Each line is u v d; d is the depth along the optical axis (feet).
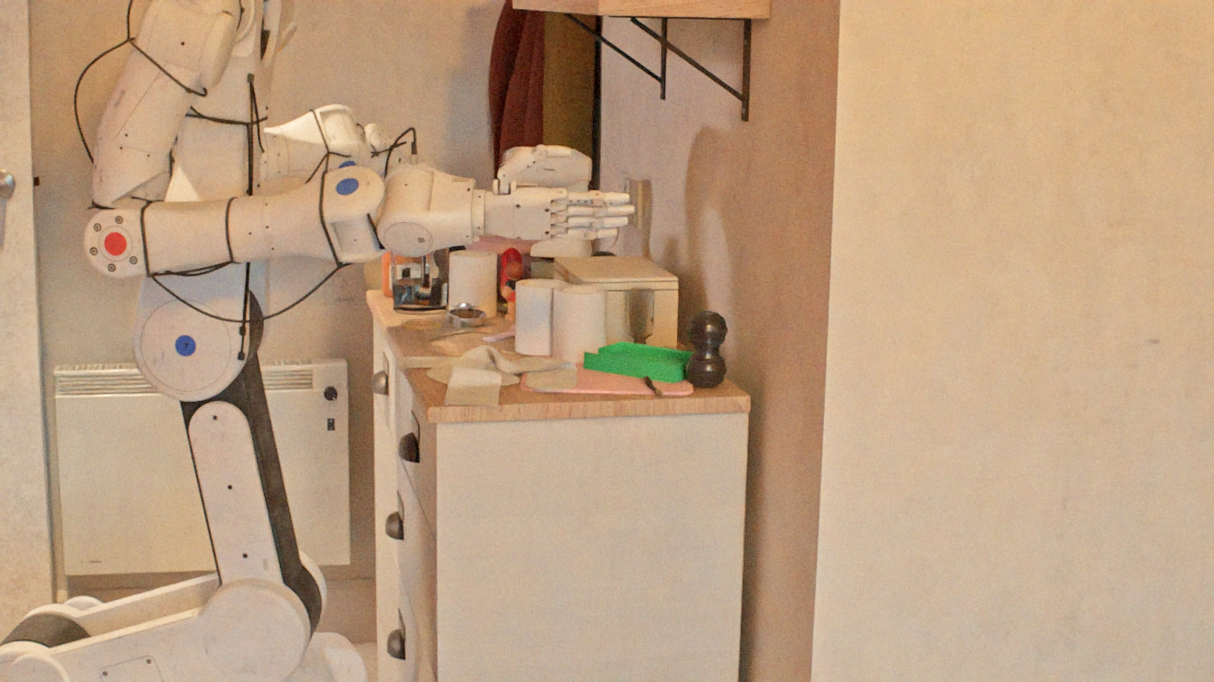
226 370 7.667
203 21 6.841
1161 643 7.735
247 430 7.836
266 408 8.145
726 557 7.989
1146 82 7.198
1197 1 7.185
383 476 10.012
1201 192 7.354
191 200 7.568
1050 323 7.301
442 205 6.915
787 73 7.489
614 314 8.712
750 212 8.055
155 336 7.639
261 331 8.082
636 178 10.101
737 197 8.247
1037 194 7.177
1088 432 7.441
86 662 7.925
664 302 8.759
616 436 7.760
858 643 7.376
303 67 11.589
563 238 7.122
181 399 7.702
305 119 8.784
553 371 8.176
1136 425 7.490
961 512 7.371
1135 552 7.610
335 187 6.957
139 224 6.974
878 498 7.269
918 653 7.452
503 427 7.635
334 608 12.273
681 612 7.989
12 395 10.910
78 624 8.415
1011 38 7.023
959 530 7.385
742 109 8.070
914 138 7.008
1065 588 7.561
